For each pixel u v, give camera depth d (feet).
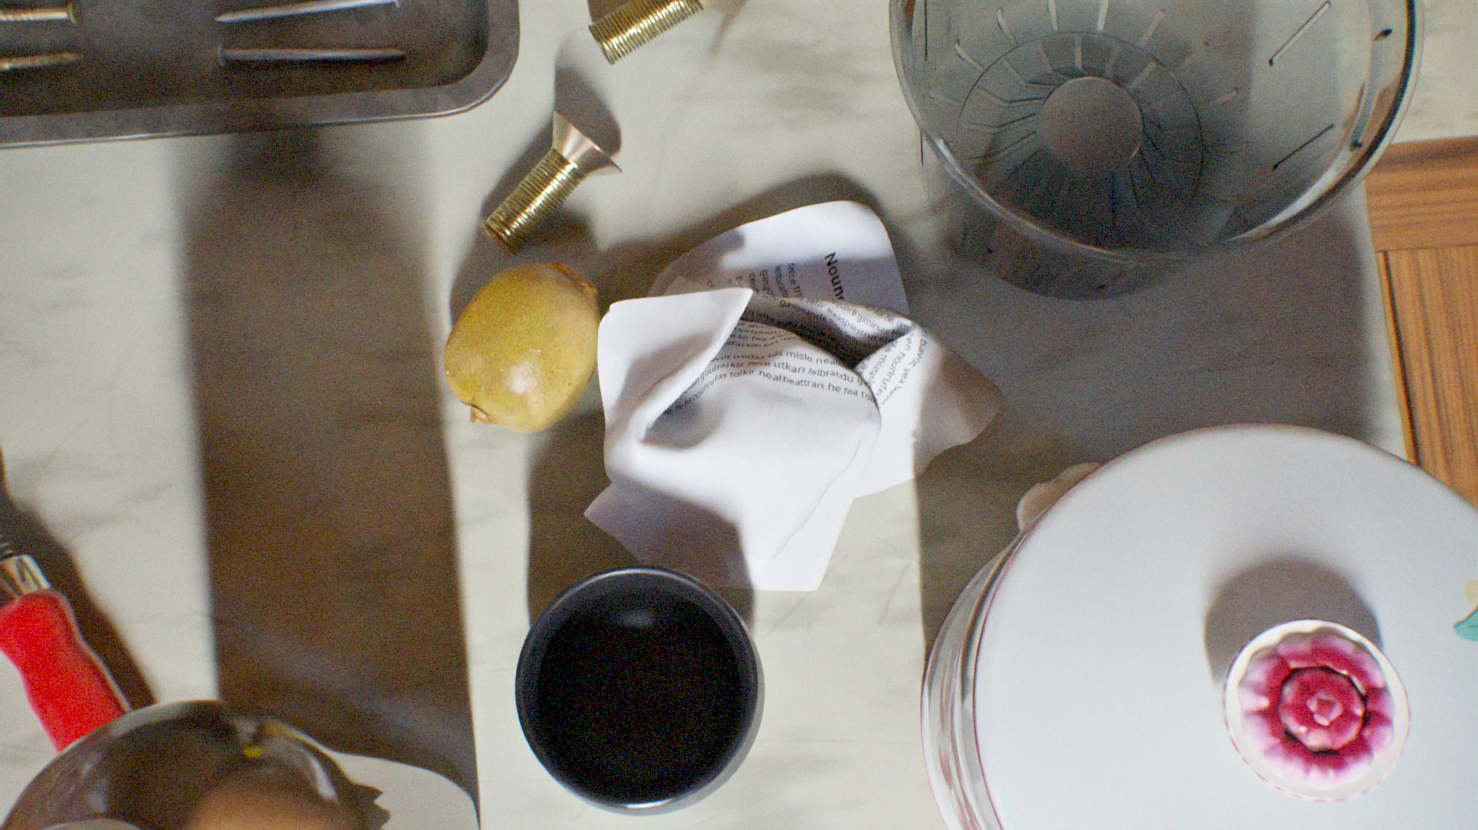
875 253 1.980
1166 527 1.478
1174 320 2.014
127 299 2.021
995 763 1.461
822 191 2.046
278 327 2.014
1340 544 1.468
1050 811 1.443
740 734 1.680
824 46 2.082
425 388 2.000
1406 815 1.418
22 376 2.003
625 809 1.746
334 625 1.946
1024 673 1.466
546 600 1.951
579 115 2.065
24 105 2.057
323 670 1.936
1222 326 2.012
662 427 1.862
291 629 1.946
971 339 2.010
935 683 1.881
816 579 1.923
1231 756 1.420
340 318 2.016
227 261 2.030
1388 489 1.496
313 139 2.060
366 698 1.930
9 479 1.980
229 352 2.009
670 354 1.889
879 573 1.956
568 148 1.969
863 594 1.952
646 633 1.920
